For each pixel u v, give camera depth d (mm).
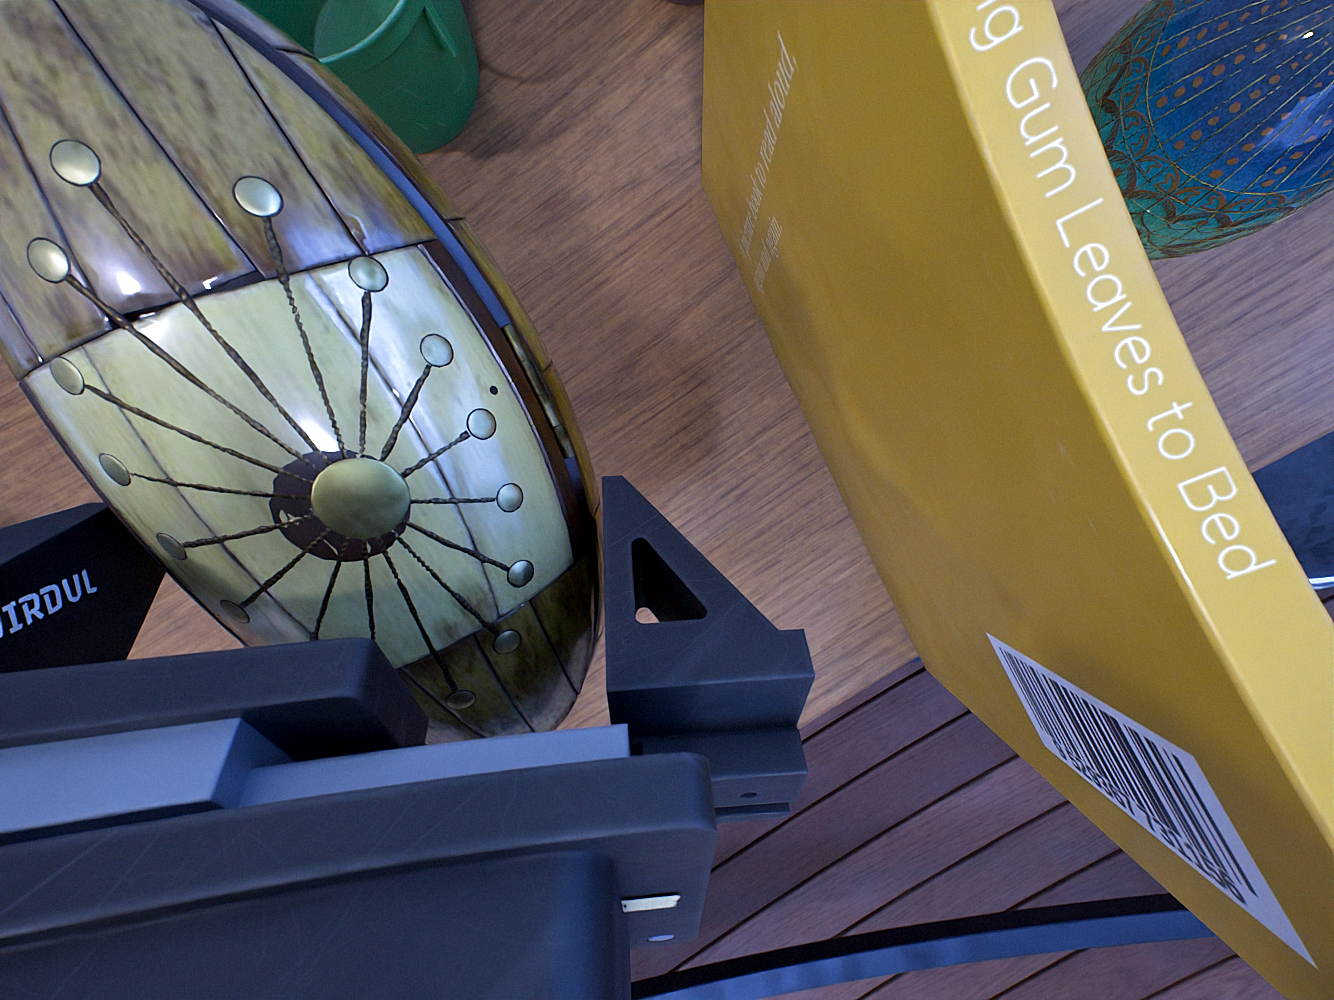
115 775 76
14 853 70
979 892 1193
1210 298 299
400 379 107
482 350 116
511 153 305
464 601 119
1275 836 111
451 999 65
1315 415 301
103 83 96
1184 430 97
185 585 121
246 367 100
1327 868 104
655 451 310
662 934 116
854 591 311
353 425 105
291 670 80
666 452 310
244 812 71
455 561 116
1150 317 97
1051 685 166
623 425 310
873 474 231
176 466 104
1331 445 1005
